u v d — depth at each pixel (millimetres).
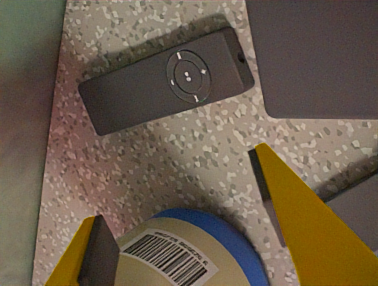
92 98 335
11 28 317
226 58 286
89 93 335
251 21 238
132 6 315
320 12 223
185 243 304
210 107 310
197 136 319
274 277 322
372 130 270
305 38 229
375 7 212
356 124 273
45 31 337
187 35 304
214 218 321
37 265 420
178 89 304
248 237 322
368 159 275
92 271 143
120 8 319
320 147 286
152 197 347
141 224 327
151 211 351
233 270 305
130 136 342
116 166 354
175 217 322
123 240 311
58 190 385
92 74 342
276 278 321
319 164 289
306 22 227
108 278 151
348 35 220
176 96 307
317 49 228
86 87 335
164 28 309
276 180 137
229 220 325
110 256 160
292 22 230
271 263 320
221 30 285
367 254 95
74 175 374
